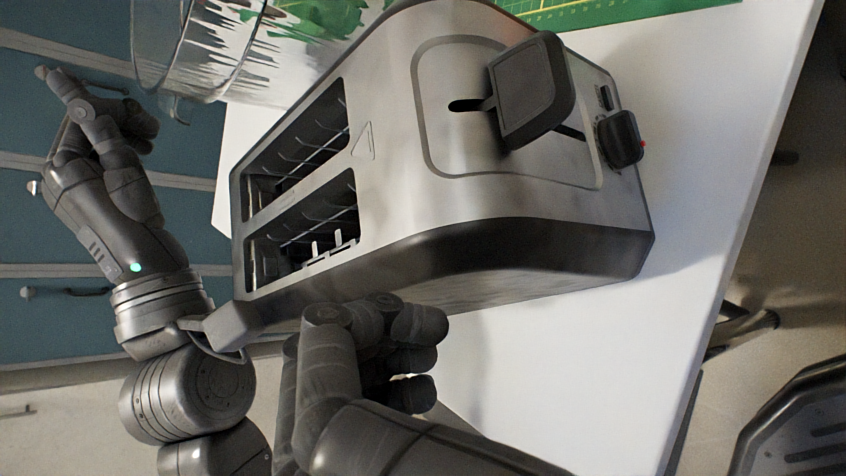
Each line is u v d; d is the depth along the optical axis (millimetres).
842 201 765
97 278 1339
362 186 211
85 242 314
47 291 1268
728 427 871
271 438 1851
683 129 274
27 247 1213
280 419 111
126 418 308
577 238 208
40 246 1231
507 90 184
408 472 76
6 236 1179
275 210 281
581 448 313
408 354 164
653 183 286
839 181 769
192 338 308
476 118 188
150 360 328
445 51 194
